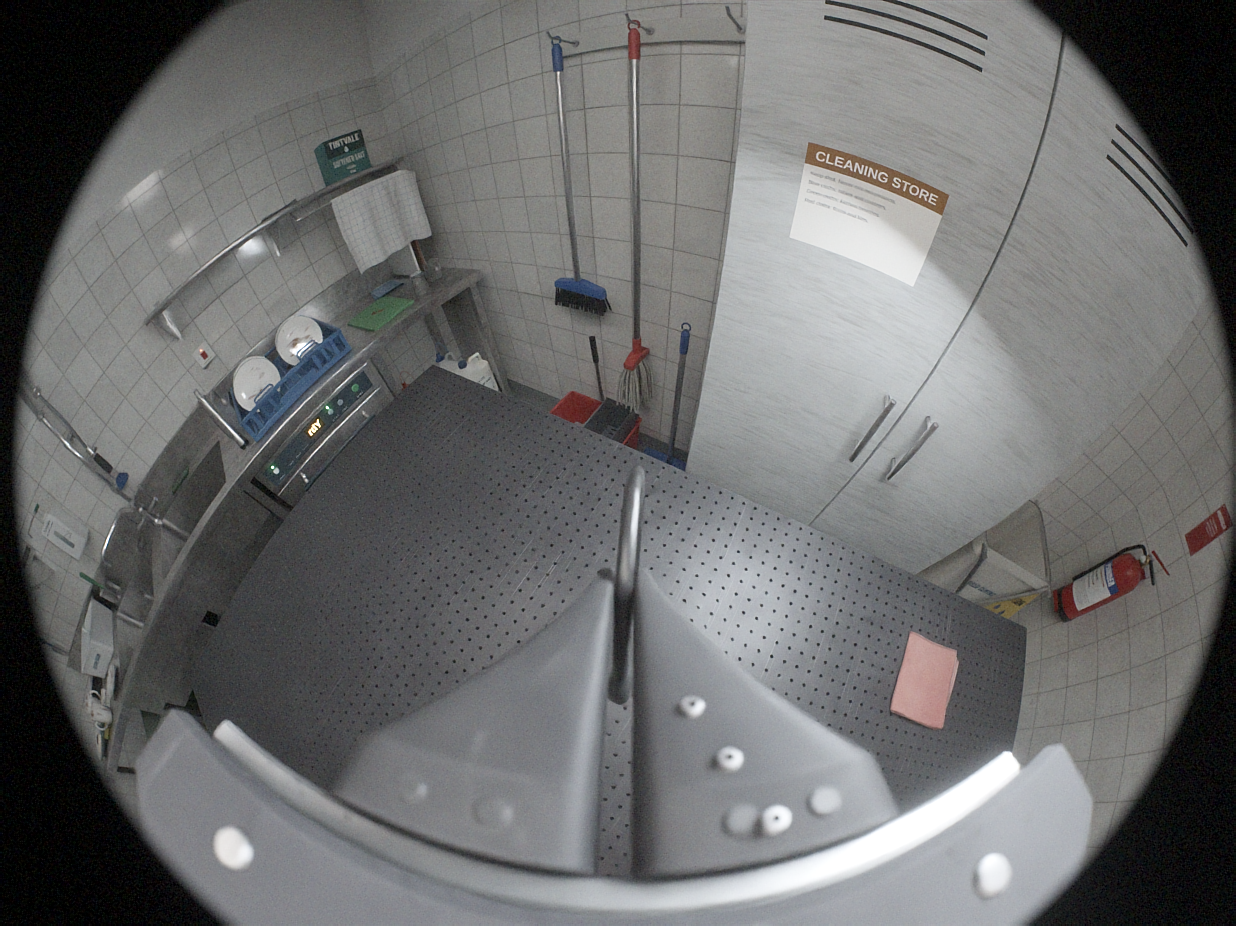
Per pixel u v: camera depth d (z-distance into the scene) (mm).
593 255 1068
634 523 91
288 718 338
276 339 807
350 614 494
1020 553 638
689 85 495
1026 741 395
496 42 479
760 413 684
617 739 402
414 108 741
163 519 518
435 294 1144
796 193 340
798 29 149
